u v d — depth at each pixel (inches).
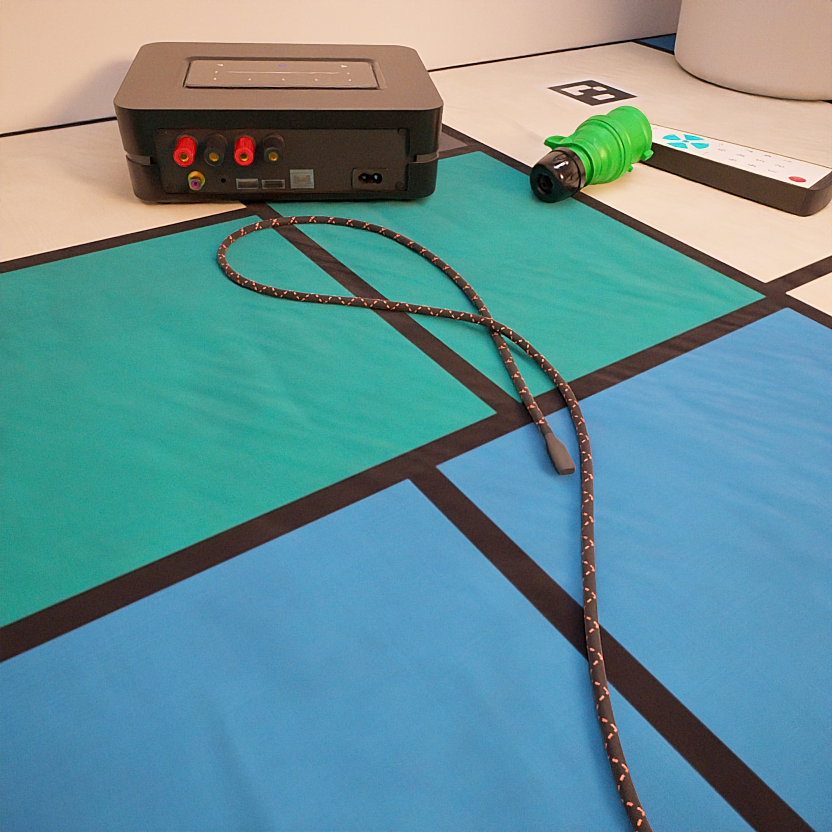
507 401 15.22
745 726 10.04
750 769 9.59
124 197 21.78
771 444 14.56
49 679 10.11
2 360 15.51
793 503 13.34
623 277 19.44
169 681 10.17
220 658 10.47
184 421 14.30
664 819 9.07
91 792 9.01
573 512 12.92
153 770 9.25
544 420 14.40
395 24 31.13
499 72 33.43
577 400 15.35
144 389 14.99
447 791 9.21
